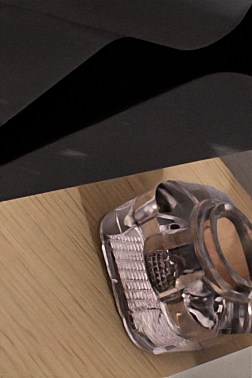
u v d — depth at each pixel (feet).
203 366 0.864
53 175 0.379
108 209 1.426
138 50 0.332
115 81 0.336
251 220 1.728
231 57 0.302
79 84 0.349
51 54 0.292
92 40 0.285
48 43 0.286
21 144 0.363
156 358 1.379
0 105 0.322
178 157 0.365
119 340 1.333
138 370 1.340
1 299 1.195
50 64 0.298
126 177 1.490
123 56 0.336
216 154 0.364
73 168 0.373
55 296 1.270
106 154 0.362
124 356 1.329
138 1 0.227
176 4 0.230
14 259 1.238
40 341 1.218
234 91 0.318
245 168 1.817
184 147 0.357
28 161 0.366
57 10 0.231
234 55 0.301
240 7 0.236
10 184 0.386
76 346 1.264
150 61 0.326
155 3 0.228
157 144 0.355
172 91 0.318
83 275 1.328
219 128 0.343
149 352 1.372
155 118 0.335
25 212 1.288
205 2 0.231
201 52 0.311
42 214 1.312
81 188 1.397
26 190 0.392
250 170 1.816
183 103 0.326
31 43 0.286
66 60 0.296
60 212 1.342
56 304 1.266
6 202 1.267
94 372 1.271
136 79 0.329
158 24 0.236
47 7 0.230
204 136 0.349
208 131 0.346
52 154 0.361
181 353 1.427
